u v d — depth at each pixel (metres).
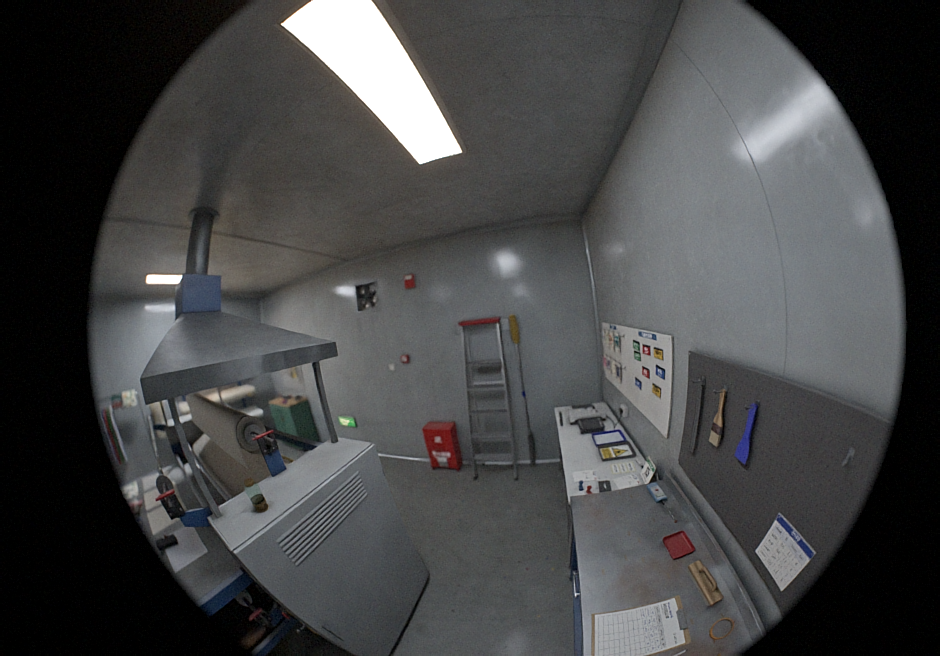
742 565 0.227
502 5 0.305
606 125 0.985
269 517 0.408
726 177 0.438
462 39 0.454
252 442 0.678
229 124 0.347
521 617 0.774
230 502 0.375
